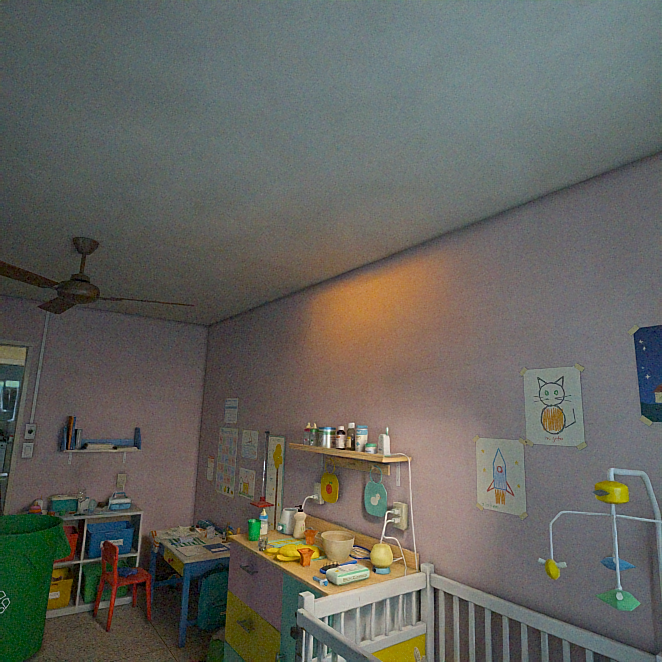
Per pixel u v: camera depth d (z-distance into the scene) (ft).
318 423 9.211
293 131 4.638
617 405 4.746
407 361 7.394
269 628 6.635
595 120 4.287
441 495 6.455
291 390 10.262
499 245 6.250
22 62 3.760
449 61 3.647
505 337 5.973
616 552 3.215
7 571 8.561
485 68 3.705
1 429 27.893
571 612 4.808
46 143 4.944
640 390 4.581
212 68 3.802
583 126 4.384
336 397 8.836
